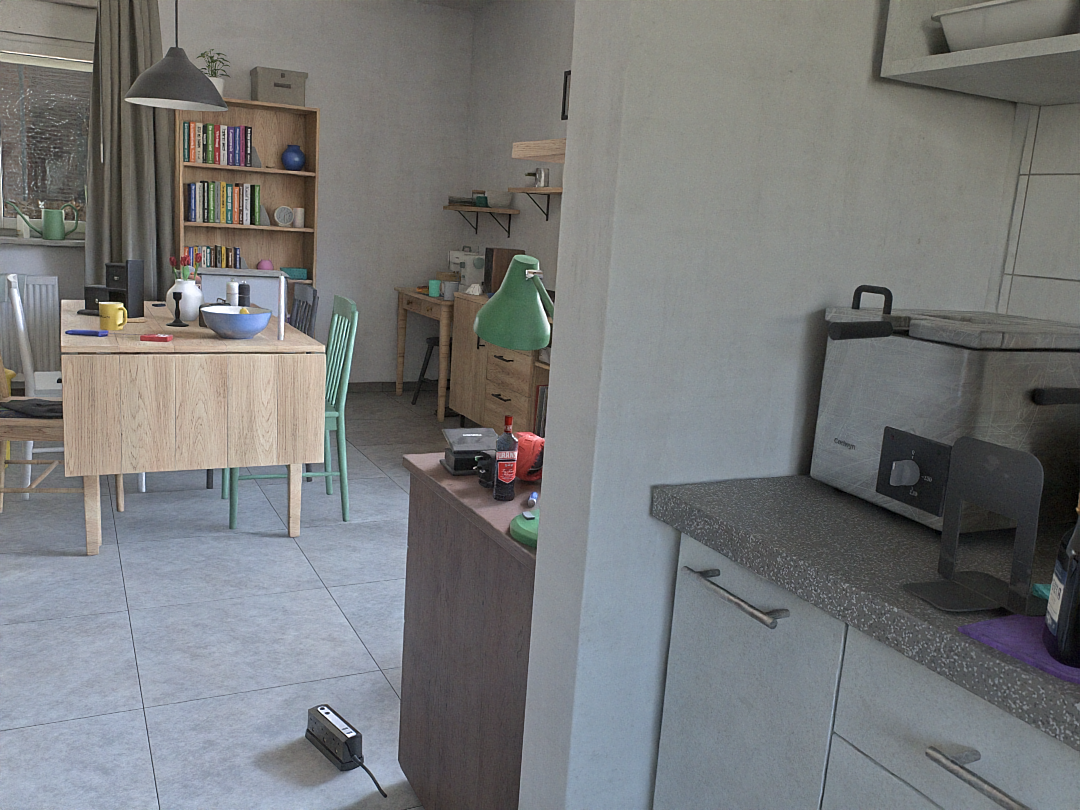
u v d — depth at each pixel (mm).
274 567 3219
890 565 978
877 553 1013
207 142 5400
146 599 2893
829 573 942
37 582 2960
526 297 1602
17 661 2459
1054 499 1112
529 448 1776
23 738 2118
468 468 1829
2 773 1986
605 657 1272
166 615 2792
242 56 5632
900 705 911
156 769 2038
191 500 3868
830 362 1221
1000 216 1442
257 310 3475
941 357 1054
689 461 1268
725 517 1105
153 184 5320
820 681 1009
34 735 2132
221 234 5754
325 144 5958
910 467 1077
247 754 2118
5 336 5274
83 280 5494
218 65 5414
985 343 1011
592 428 1198
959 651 802
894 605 870
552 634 1317
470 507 1630
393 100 6095
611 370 1180
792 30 1199
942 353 1053
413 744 1970
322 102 5897
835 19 1226
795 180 1251
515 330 1598
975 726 835
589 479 1209
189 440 3166
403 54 6063
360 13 5889
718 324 1242
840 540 1049
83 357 2966
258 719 2265
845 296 1334
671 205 1171
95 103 5155
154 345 3079
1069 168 1334
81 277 5486
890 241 1352
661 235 1173
